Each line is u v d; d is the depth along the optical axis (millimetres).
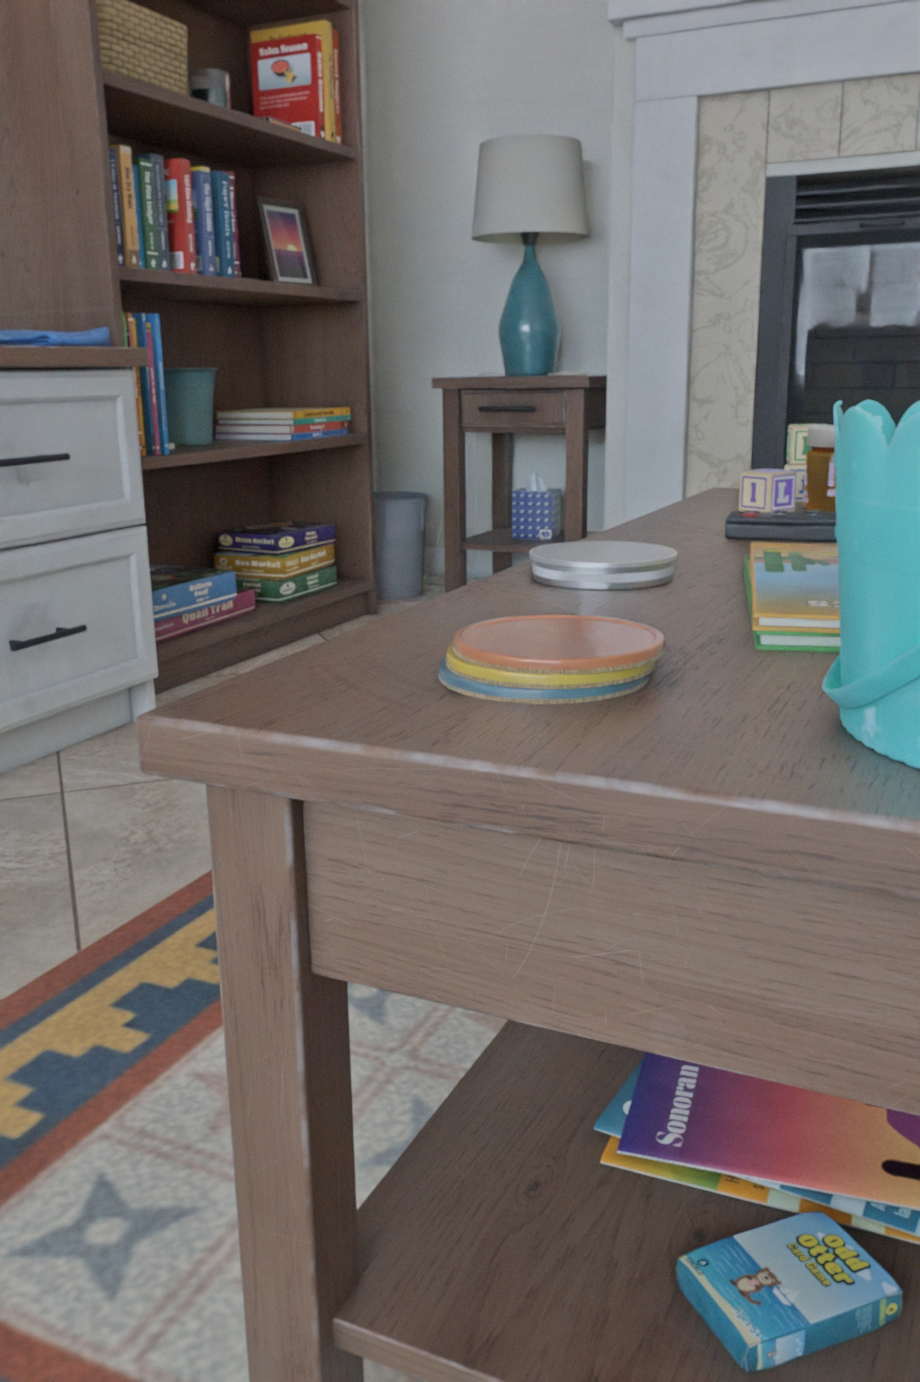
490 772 438
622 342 2761
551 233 3122
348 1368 616
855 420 422
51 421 1788
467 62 3157
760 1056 452
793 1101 737
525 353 3007
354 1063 1042
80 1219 855
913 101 2383
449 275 3322
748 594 742
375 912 514
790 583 683
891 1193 657
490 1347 575
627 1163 701
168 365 2622
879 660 432
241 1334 750
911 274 2446
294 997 534
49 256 2068
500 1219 662
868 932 422
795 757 439
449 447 3021
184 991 1168
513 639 555
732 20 2465
